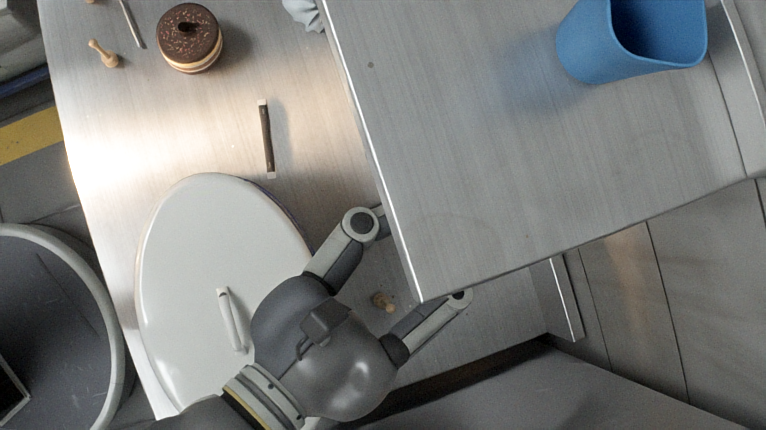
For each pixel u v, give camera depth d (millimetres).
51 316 1466
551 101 438
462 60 431
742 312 535
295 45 976
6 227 1460
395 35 425
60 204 1726
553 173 436
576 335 916
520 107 435
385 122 423
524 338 1009
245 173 962
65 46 929
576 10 393
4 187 1703
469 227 428
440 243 425
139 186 940
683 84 452
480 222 429
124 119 940
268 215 749
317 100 978
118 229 934
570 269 916
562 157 438
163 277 730
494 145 432
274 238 748
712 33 443
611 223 441
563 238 436
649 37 406
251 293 740
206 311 732
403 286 987
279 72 972
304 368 458
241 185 749
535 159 435
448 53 430
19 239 1460
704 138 453
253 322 498
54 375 1461
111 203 934
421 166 425
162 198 738
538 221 434
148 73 946
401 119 424
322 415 485
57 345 1465
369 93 422
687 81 453
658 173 447
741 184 491
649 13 401
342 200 979
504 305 1006
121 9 943
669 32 384
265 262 744
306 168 973
